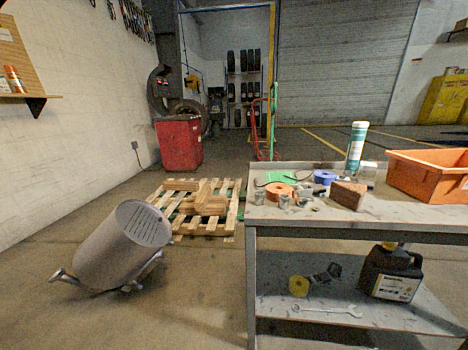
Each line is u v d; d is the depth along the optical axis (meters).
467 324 0.934
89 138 2.231
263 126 5.332
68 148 1.993
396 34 6.243
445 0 5.977
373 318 0.768
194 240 1.536
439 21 6.199
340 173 0.852
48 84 1.822
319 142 4.905
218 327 0.936
